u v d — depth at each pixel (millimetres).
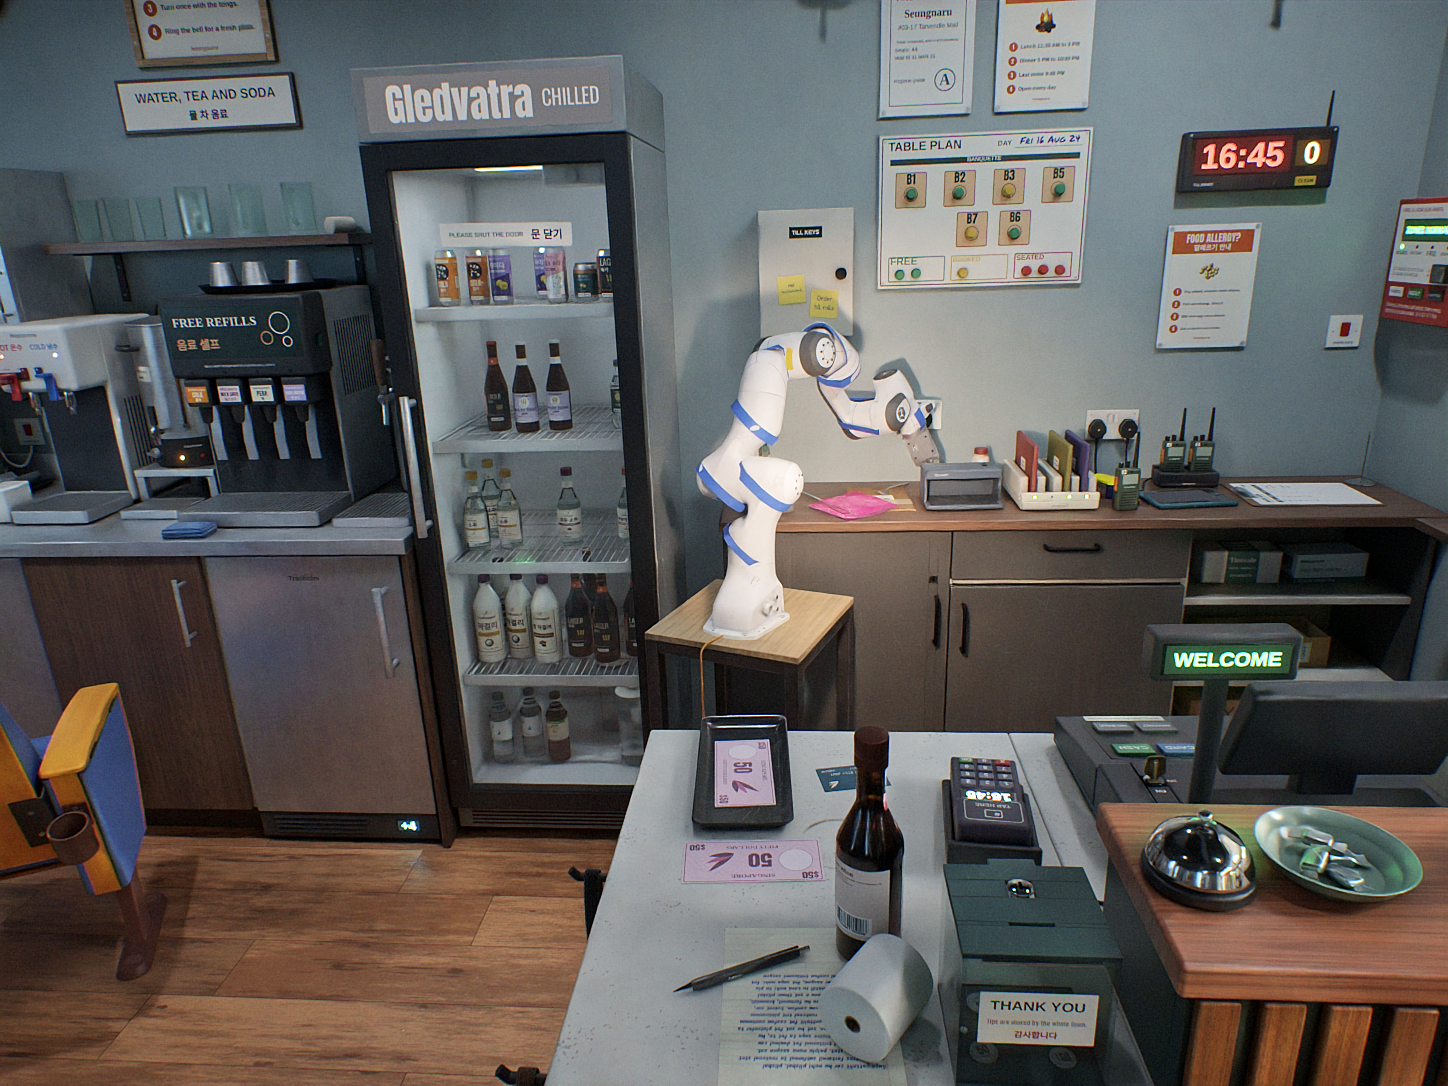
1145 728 1204
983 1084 774
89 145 2747
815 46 2520
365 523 2441
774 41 2524
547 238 2129
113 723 2238
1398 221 2469
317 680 2506
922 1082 784
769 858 1069
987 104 2531
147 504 2648
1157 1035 765
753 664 2110
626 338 2177
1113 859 834
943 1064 800
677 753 1293
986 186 2583
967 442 2817
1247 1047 714
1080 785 1162
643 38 2547
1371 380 2673
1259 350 2672
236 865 2588
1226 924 721
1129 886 793
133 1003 2126
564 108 2038
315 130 2686
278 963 2229
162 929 2354
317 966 2215
